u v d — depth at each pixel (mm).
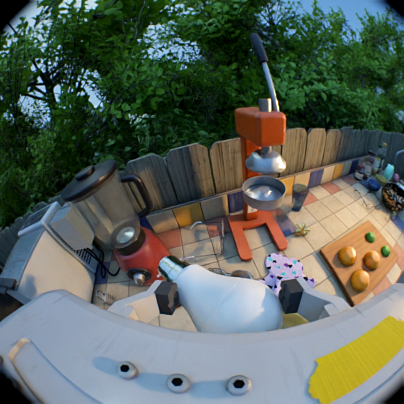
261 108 239
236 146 487
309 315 57
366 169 584
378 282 222
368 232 352
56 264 275
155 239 411
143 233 381
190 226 601
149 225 559
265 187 370
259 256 447
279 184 377
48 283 216
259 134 250
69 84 1543
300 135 504
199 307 77
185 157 471
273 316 63
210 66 1696
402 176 1534
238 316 63
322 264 366
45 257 241
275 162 282
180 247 527
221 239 528
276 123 237
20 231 251
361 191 559
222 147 479
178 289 92
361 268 286
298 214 548
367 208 464
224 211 605
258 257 445
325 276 333
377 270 251
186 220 587
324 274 339
